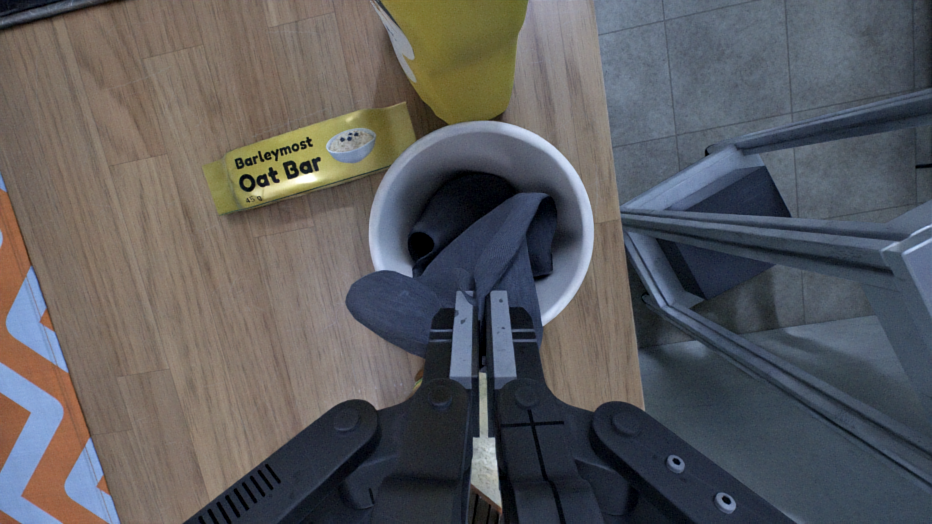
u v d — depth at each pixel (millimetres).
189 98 221
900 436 436
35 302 247
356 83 213
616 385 229
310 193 224
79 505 268
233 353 244
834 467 613
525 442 70
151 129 225
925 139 1009
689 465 65
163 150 227
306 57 213
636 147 1064
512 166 164
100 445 261
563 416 80
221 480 258
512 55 148
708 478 63
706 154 1045
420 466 67
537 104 208
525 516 54
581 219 130
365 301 127
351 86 214
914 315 302
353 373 240
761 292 1098
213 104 221
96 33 219
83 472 264
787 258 407
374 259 136
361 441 71
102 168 231
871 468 598
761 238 430
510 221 125
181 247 235
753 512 58
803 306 1096
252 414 249
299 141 200
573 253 138
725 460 667
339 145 199
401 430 79
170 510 265
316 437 73
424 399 79
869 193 1039
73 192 235
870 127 606
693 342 1123
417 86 181
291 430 249
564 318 225
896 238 308
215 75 218
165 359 248
